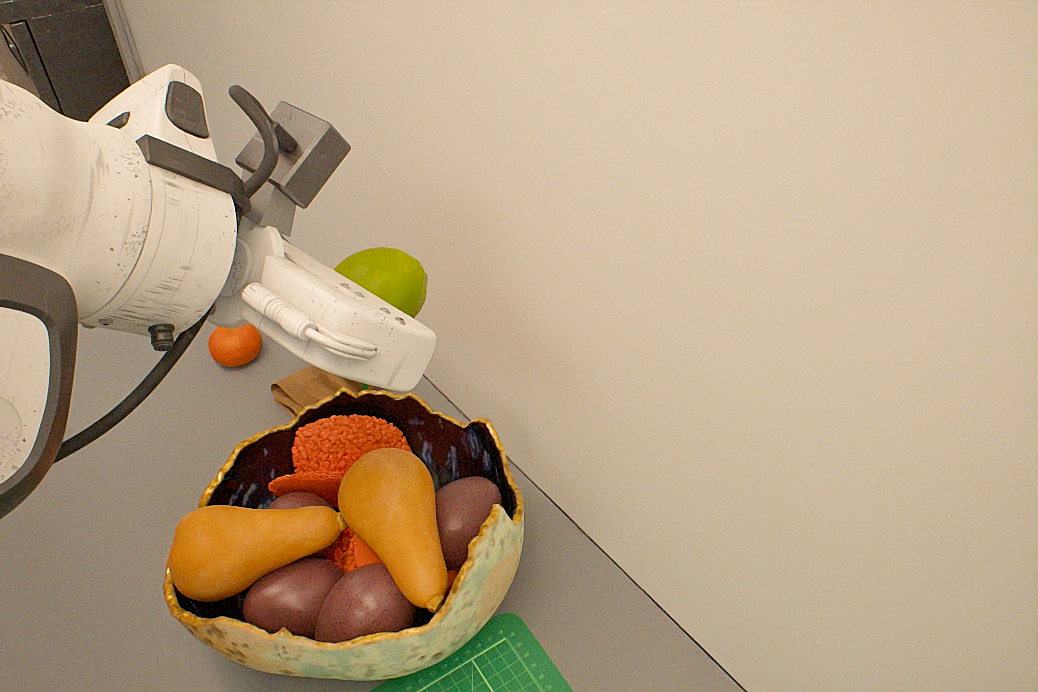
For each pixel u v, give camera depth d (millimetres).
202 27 927
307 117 421
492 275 638
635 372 541
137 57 1204
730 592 565
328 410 699
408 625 551
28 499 729
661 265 473
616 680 611
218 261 372
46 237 308
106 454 767
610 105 449
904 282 351
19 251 301
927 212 329
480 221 617
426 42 569
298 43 739
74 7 1667
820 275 385
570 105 475
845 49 326
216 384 836
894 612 444
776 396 444
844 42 325
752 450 480
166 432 788
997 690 409
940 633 423
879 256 355
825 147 353
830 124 346
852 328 383
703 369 483
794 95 354
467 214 628
